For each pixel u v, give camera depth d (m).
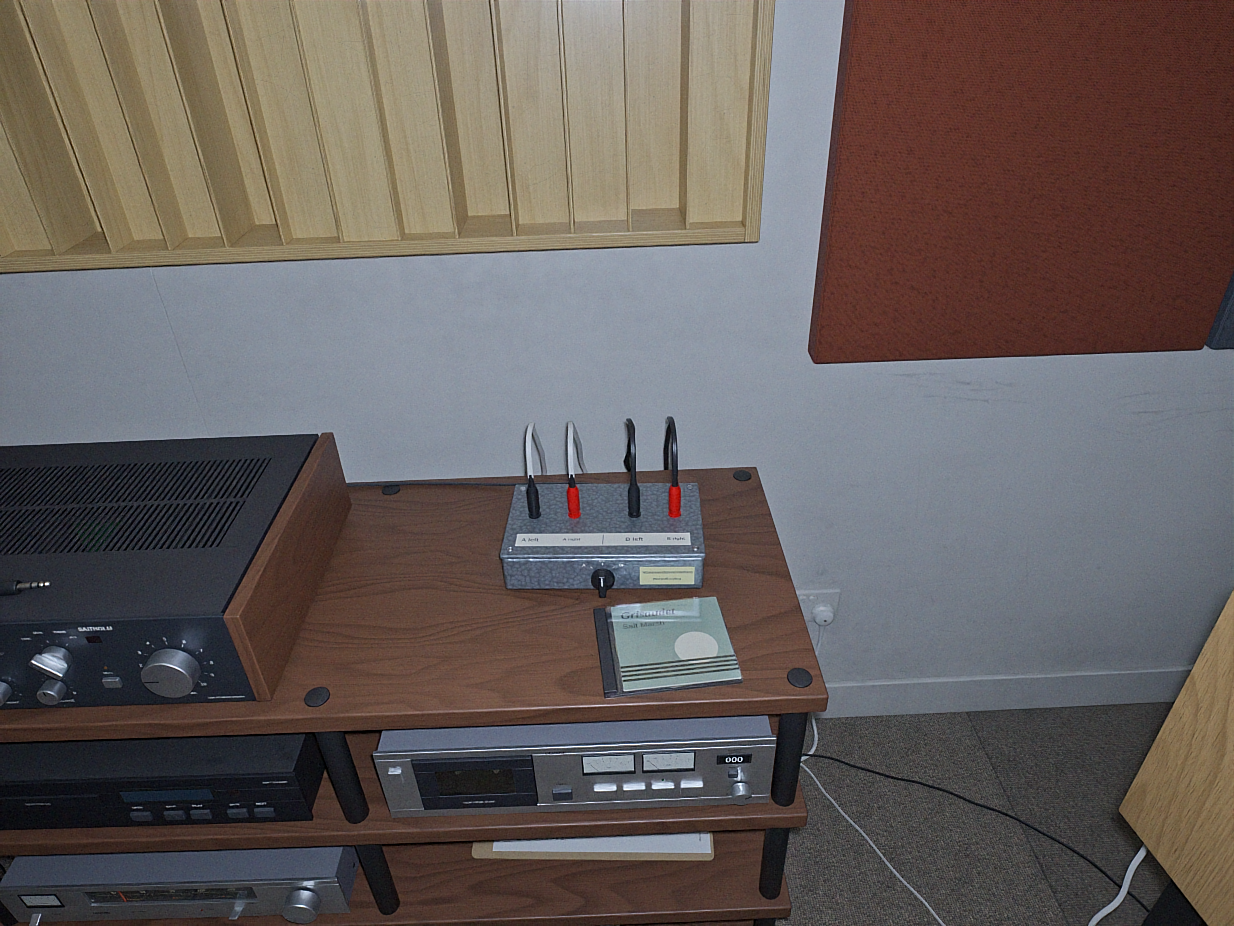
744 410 1.221
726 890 1.043
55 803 0.882
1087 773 1.471
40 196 0.928
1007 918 1.259
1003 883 1.306
